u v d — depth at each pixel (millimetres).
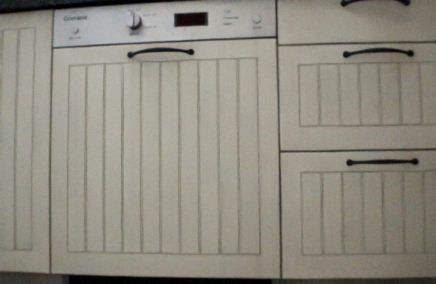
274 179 1126
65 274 1231
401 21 1115
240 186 1136
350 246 1098
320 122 1123
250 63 1148
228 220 1132
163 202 1152
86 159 1180
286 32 1143
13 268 1184
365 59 1119
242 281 1182
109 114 1179
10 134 1205
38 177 1190
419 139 1095
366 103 1113
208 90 1155
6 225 1192
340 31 1129
